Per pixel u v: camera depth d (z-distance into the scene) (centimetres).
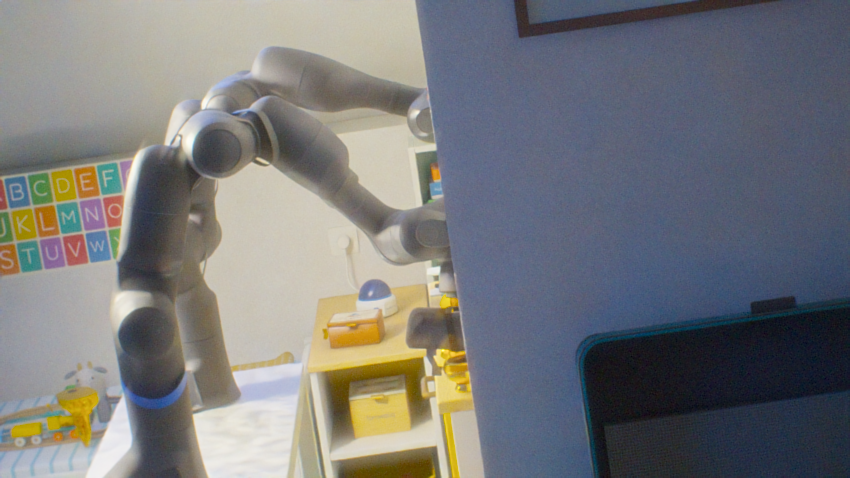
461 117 302.9
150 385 328.2
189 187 328.7
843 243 308.6
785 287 309.7
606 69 302.2
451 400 338.9
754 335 307.5
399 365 538.3
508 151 304.2
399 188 567.8
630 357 307.5
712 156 305.3
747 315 298.2
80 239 567.7
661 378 307.6
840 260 309.2
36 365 574.7
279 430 373.1
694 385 307.7
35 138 571.9
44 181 564.1
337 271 572.0
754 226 307.7
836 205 307.4
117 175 564.4
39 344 573.5
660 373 307.6
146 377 327.1
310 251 570.6
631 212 306.6
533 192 305.5
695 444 307.8
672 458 307.9
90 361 575.0
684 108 303.7
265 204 567.5
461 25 300.2
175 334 324.0
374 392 513.7
